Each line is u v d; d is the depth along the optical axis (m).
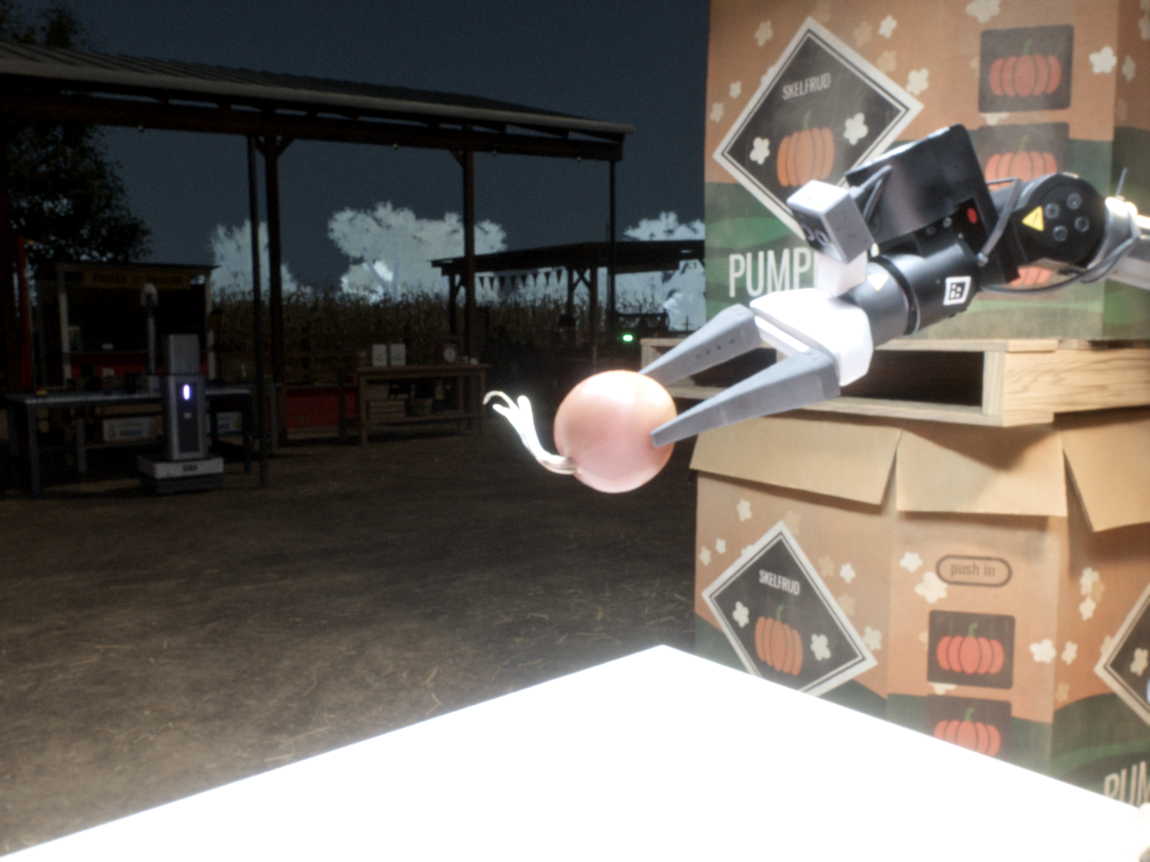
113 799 2.393
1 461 8.802
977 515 1.697
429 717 2.892
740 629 2.142
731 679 1.111
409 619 3.882
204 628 3.778
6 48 7.073
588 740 0.947
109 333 16.918
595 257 12.248
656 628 3.747
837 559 1.864
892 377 2.101
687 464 8.358
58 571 4.692
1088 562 1.709
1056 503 1.617
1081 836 0.763
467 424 11.519
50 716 2.915
